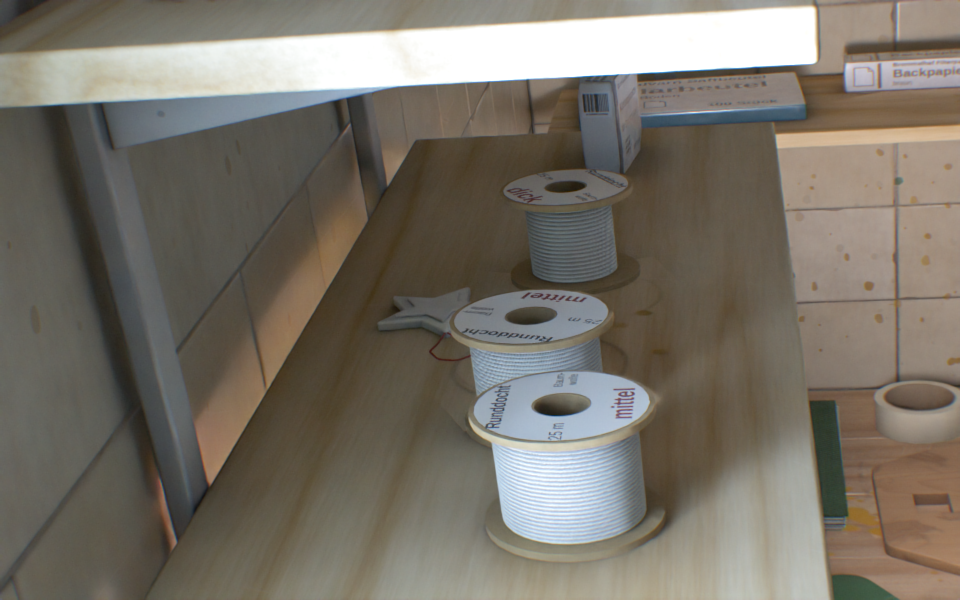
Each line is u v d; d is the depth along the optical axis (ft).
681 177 3.522
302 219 3.187
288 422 2.532
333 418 2.532
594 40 1.551
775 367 2.571
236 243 2.788
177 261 2.494
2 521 1.872
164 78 1.616
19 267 1.953
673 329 2.747
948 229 6.808
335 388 2.638
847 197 6.786
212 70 1.606
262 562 2.138
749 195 3.370
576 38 1.552
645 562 2.057
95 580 2.106
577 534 2.081
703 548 2.077
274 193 3.030
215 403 2.611
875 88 6.180
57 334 2.049
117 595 2.175
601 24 1.543
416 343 2.784
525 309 2.410
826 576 1.993
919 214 6.789
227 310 2.697
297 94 2.011
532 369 2.327
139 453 2.280
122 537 2.203
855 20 6.421
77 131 2.038
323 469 2.373
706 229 3.198
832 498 5.992
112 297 2.152
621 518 2.094
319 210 3.316
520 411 2.081
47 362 2.015
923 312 7.006
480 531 2.166
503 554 2.105
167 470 2.277
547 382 2.157
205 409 2.562
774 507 2.159
